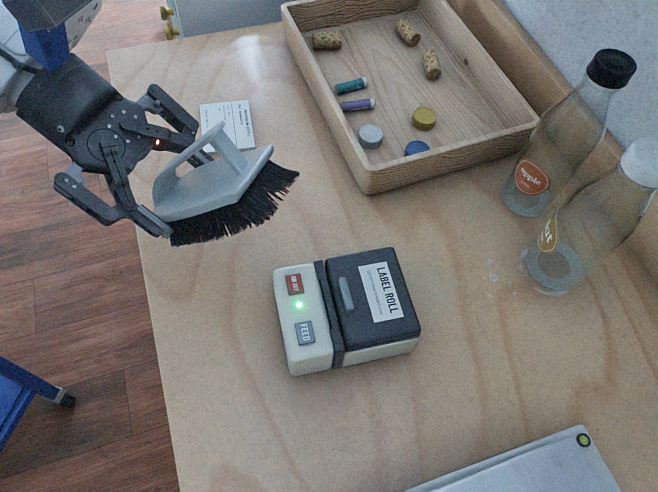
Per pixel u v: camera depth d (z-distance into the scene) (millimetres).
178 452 459
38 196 1670
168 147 484
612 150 589
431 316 542
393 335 458
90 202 420
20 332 1425
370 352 479
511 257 586
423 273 569
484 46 775
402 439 475
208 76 720
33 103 400
